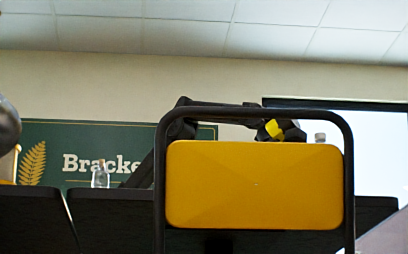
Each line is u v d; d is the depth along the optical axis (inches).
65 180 208.40
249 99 222.09
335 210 56.23
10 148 25.28
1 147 25.09
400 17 200.57
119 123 215.51
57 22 204.38
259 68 225.77
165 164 56.11
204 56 224.84
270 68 226.12
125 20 203.46
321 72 227.32
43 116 214.26
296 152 56.67
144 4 194.88
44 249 86.96
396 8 195.90
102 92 218.42
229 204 55.49
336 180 56.68
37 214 70.01
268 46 218.30
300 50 220.64
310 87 225.29
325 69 227.79
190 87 221.57
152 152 85.40
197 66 224.05
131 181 85.93
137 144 213.92
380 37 212.05
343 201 56.49
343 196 56.56
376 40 213.88
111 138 213.78
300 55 223.87
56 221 72.72
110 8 197.10
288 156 56.52
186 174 55.96
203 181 55.80
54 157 210.29
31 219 72.06
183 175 55.96
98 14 200.19
